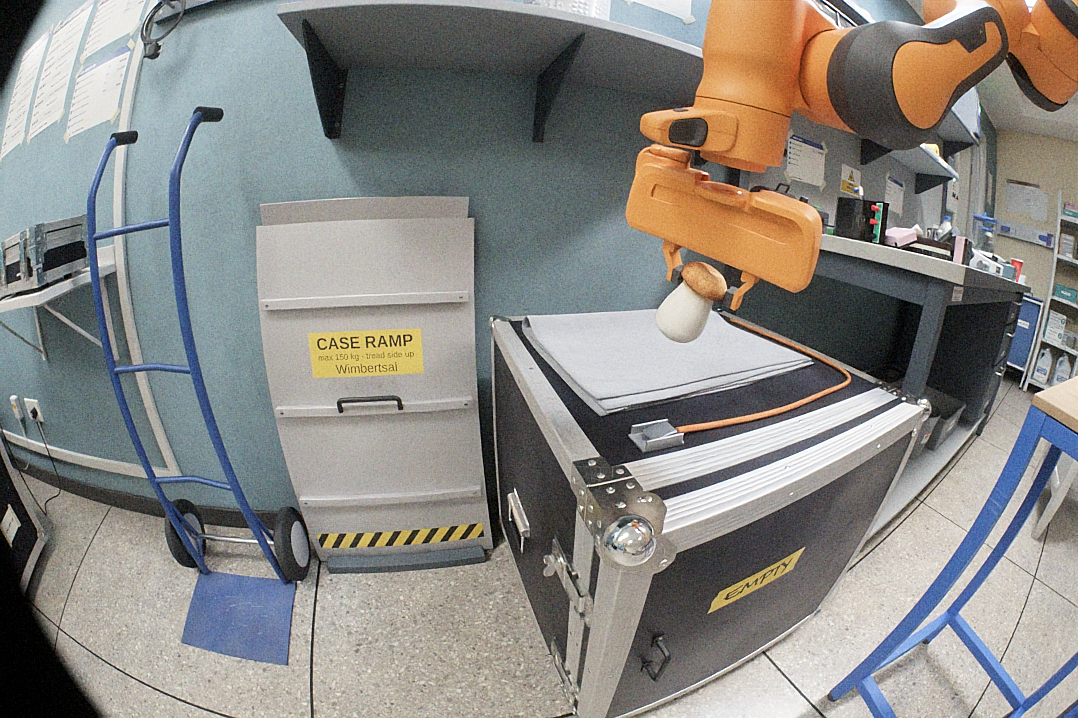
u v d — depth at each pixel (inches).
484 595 31.42
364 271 29.04
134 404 21.38
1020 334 81.64
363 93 26.01
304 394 28.10
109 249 16.77
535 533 22.19
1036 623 13.01
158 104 16.36
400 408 30.91
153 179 18.54
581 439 16.10
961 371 53.06
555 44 23.74
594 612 13.23
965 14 5.78
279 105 23.06
